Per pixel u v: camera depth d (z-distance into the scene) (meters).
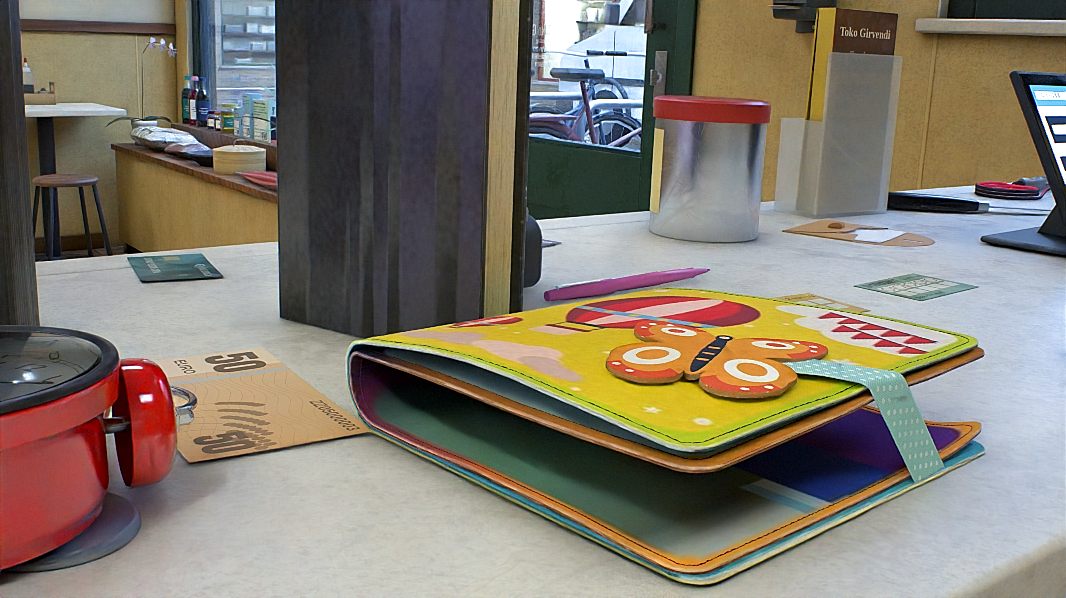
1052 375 0.563
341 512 0.366
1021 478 0.418
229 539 0.343
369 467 0.407
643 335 0.415
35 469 0.306
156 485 0.382
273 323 0.608
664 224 0.942
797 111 2.275
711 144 0.906
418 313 0.556
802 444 0.436
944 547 0.356
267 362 0.530
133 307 0.632
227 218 4.003
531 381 0.362
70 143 5.162
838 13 1.055
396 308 0.564
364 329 0.580
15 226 0.526
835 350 0.419
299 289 0.605
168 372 0.508
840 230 1.001
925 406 0.504
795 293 0.739
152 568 0.321
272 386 0.496
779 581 0.329
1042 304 0.734
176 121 5.458
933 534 0.366
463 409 0.460
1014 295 0.760
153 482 0.359
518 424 0.445
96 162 5.257
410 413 0.452
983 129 1.936
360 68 0.549
